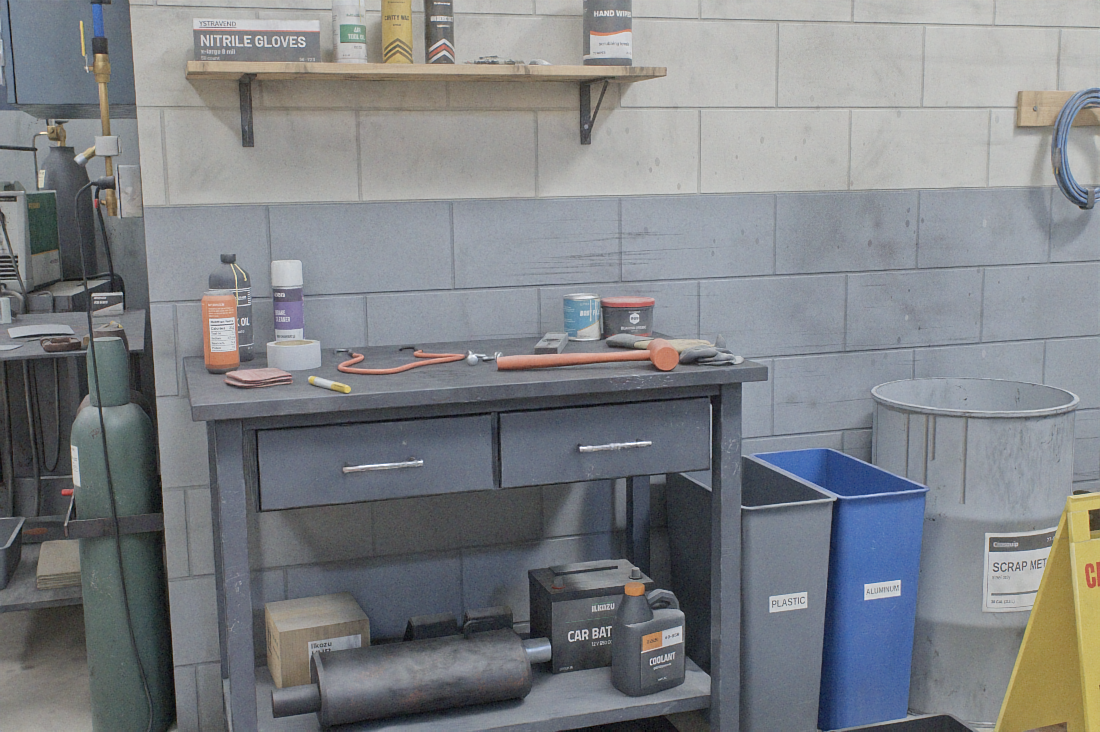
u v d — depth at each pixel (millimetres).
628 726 2680
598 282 2922
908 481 2783
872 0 3031
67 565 3291
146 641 2813
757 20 2948
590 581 2729
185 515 2711
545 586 2702
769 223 3034
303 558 2804
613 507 3018
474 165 2792
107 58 2748
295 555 2797
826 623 2772
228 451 2152
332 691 2388
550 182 2851
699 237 2983
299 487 2197
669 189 2942
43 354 3007
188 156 2605
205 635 2762
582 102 2839
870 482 2932
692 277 2993
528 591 2983
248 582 2196
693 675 2673
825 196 3070
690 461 2423
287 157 2666
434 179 2769
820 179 3059
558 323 2907
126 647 2790
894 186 3124
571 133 2849
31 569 3410
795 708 2711
